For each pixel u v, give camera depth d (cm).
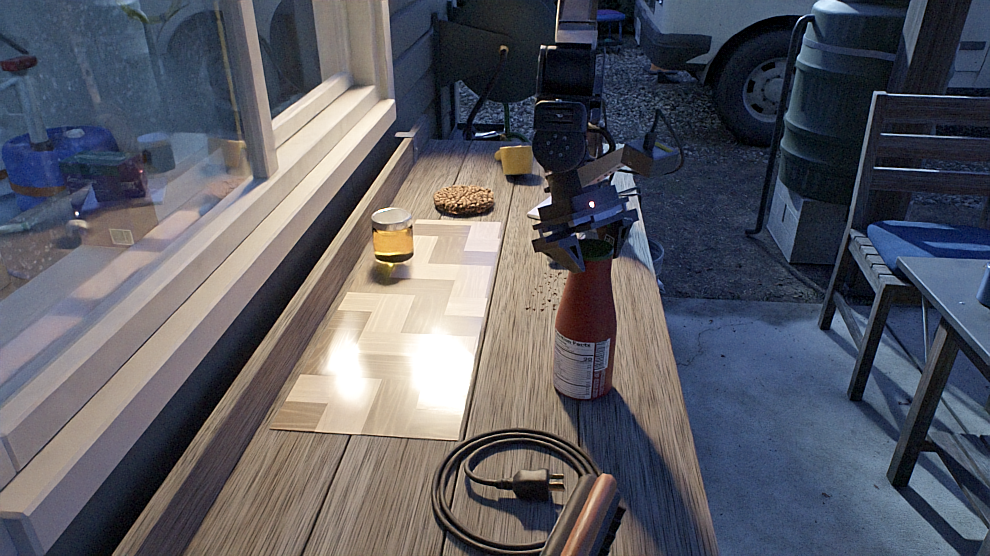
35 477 57.3
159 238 88.1
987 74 426.6
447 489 77.3
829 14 271.8
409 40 190.1
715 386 233.3
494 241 133.6
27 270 148.0
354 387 93.5
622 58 727.2
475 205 145.4
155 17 250.9
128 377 69.3
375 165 160.7
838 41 270.1
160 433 76.5
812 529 180.2
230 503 75.7
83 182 90.9
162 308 77.4
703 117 528.7
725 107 447.8
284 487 77.7
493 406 90.0
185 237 88.3
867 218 271.7
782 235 324.2
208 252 87.1
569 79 79.6
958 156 227.9
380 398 91.4
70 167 90.1
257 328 100.1
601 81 78.6
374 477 79.0
